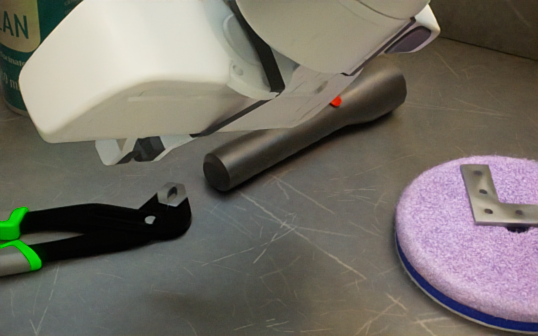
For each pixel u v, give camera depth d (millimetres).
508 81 840
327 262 658
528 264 637
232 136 759
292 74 540
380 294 638
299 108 601
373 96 755
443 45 879
